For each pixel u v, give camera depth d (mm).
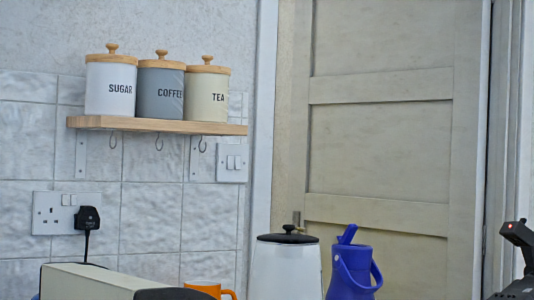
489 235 2742
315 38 3376
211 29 2009
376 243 3080
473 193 2740
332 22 3304
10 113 1720
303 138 3387
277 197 3677
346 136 3220
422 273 2909
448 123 2848
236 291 2051
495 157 2736
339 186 3239
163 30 1934
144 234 1902
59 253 1785
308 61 3382
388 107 3060
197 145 1977
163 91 1786
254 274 1651
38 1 1760
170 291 1313
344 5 3256
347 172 3208
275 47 2103
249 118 2077
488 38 2759
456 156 2799
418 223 2913
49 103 1770
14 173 1726
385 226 3030
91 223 1790
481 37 2740
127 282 1354
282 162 3661
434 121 2894
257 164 2075
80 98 1808
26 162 1740
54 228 1768
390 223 3012
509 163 2694
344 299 1274
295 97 3434
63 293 1464
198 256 1986
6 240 1718
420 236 2922
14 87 1724
